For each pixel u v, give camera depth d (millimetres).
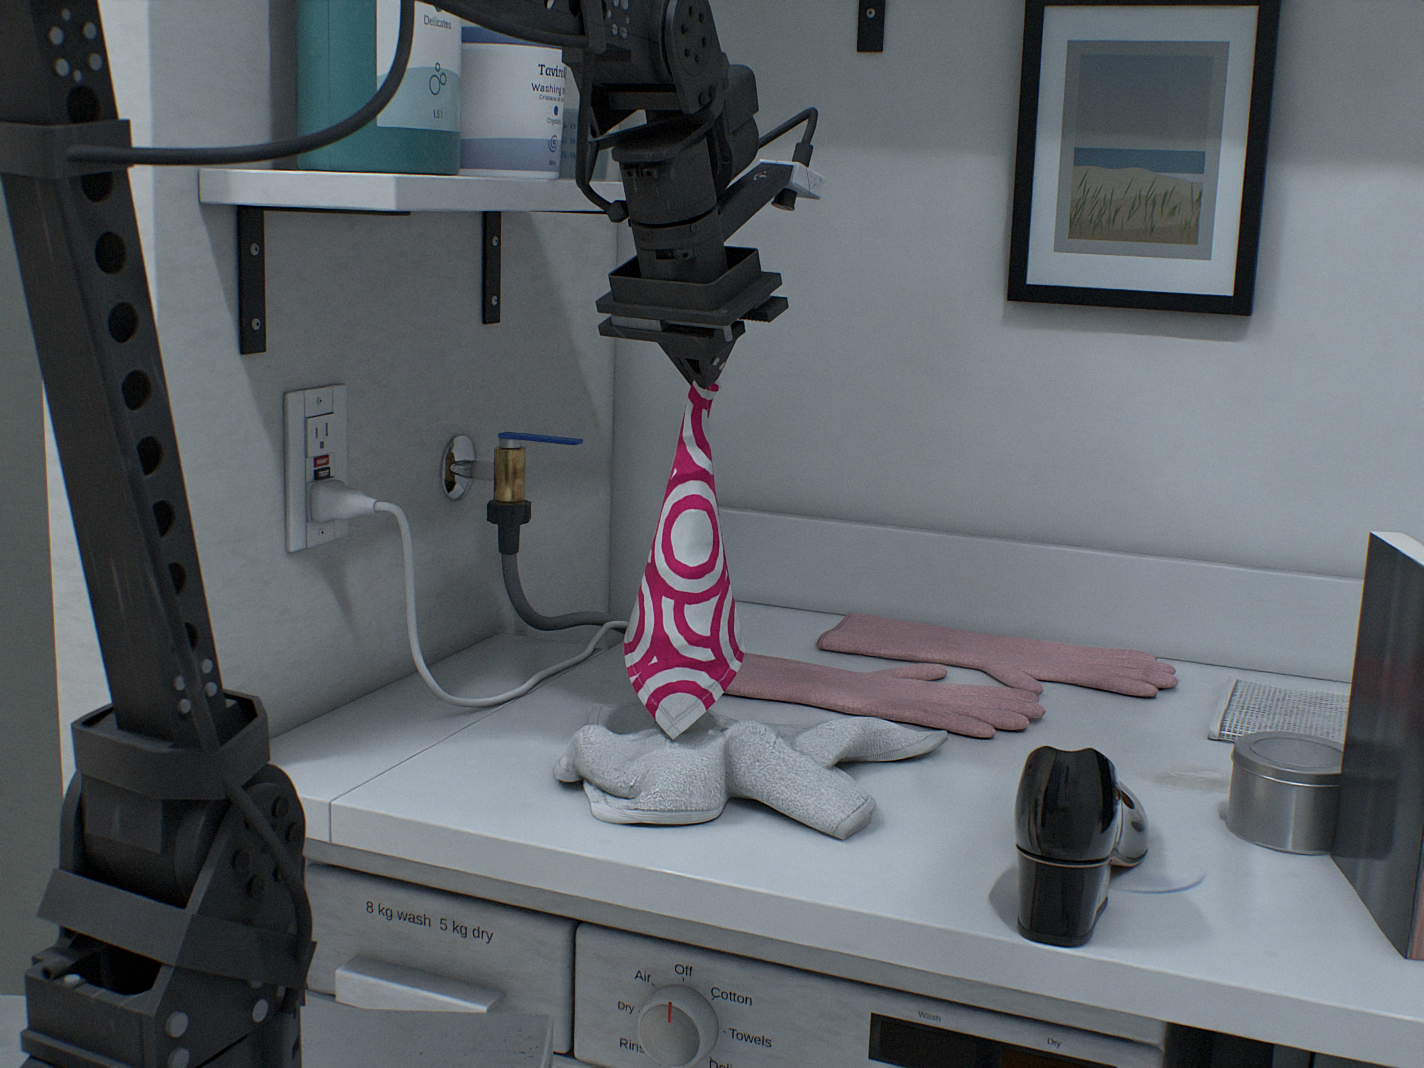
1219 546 1440
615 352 1631
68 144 574
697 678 1104
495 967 1100
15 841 1373
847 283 1528
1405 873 887
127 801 676
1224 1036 1517
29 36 565
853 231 1516
